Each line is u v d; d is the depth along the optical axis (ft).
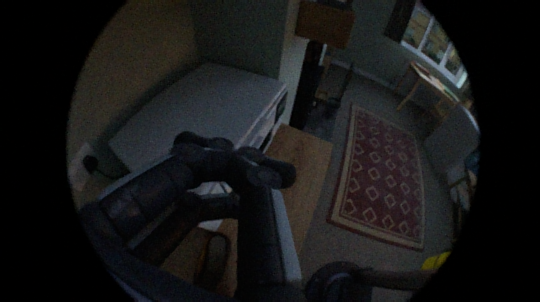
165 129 0.966
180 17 1.171
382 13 5.309
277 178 0.233
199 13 1.234
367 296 1.996
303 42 1.831
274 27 1.148
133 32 0.813
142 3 0.694
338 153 4.753
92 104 0.741
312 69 3.873
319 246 3.131
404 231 3.277
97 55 0.595
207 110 1.105
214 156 0.234
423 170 4.660
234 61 1.603
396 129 5.834
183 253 0.993
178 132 0.961
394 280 1.395
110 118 0.979
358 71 8.625
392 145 5.214
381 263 2.811
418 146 5.411
